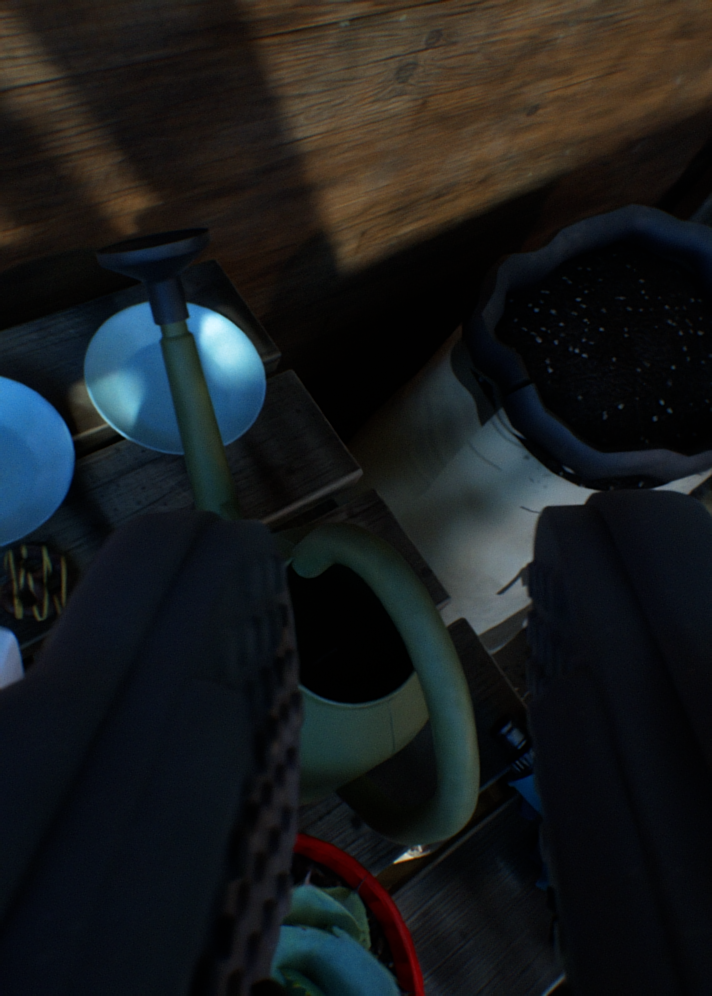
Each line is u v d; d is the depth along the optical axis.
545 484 0.767
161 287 0.444
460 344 0.787
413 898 0.503
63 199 0.567
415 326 1.133
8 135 0.501
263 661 0.062
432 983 0.486
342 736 0.399
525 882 0.524
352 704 0.391
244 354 0.612
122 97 0.527
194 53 0.532
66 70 0.482
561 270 0.849
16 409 0.551
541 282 0.833
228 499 0.492
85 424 0.572
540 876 0.528
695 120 1.092
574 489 0.769
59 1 0.446
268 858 0.057
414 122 0.729
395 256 0.930
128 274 0.436
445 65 0.690
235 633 0.054
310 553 0.395
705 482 1.470
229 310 0.644
